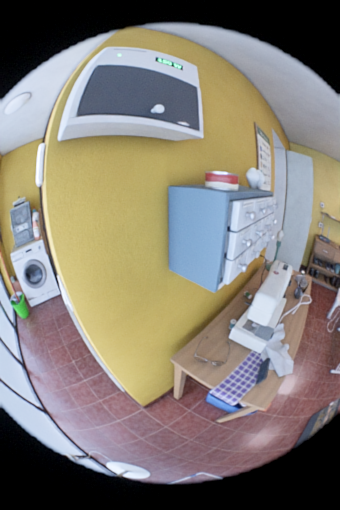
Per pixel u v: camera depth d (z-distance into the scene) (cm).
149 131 26.5
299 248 200.7
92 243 31.6
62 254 27.2
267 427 37.6
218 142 49.6
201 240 39.2
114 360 45.8
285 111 84.9
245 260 45.6
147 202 38.3
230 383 47.9
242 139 61.5
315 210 210.5
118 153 28.6
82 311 33.6
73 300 31.3
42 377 77.2
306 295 89.5
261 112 74.9
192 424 66.9
